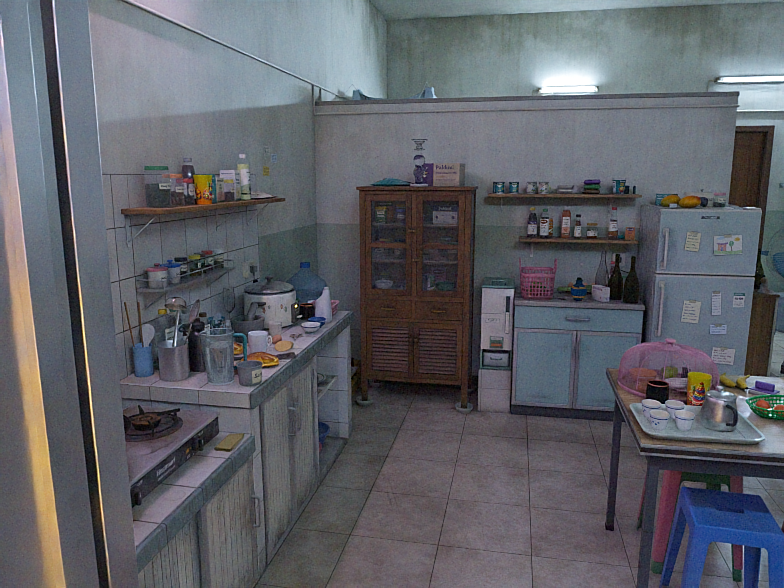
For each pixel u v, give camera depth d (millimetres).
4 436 463
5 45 440
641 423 2029
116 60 2258
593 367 3909
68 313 527
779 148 6195
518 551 2609
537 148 4202
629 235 4044
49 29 499
